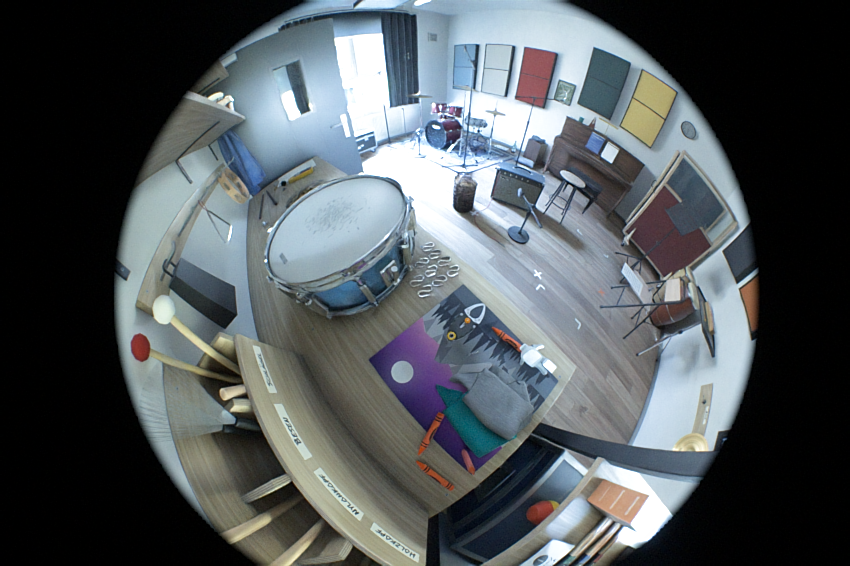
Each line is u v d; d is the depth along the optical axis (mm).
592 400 1021
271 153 772
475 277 458
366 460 253
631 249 1820
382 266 337
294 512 95
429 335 389
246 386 149
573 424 956
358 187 401
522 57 1137
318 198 392
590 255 1682
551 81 1294
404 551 86
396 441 292
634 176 1330
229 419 100
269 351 246
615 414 926
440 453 283
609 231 1942
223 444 89
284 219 363
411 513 182
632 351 1167
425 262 472
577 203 2173
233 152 460
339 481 156
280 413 172
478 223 1803
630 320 1317
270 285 447
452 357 368
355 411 316
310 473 130
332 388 334
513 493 270
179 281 109
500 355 369
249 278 462
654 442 486
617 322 1314
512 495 265
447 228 1760
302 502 125
